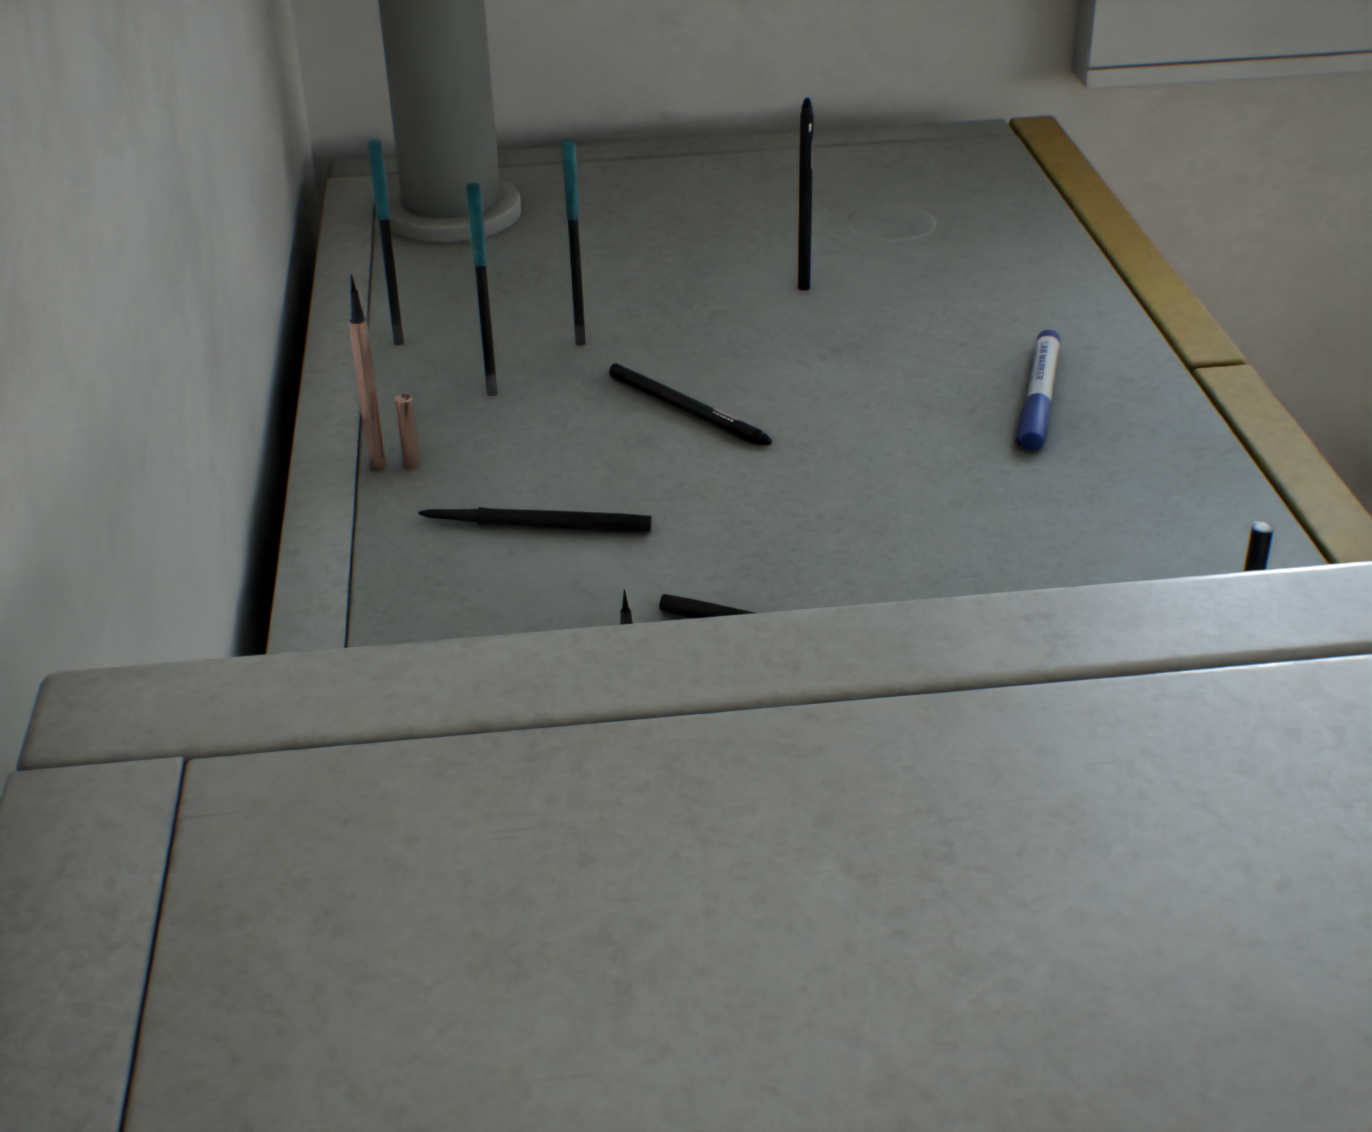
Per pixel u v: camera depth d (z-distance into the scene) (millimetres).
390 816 458
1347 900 426
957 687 498
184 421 871
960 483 1055
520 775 469
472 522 1032
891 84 1584
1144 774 464
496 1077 389
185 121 942
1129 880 433
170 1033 401
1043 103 1609
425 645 517
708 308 1250
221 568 940
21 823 458
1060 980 408
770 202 1399
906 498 1043
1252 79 1619
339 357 1202
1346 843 442
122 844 451
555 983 410
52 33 673
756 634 518
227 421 998
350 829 454
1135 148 1643
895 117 1601
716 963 414
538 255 1328
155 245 835
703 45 1546
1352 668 499
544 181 1443
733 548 1005
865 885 434
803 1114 379
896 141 1499
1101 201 1386
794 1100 382
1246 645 508
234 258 1071
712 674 503
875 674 501
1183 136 1642
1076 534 1009
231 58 1126
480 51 1306
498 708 492
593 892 434
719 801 460
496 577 986
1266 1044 391
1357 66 1575
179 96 931
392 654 514
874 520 1025
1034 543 1002
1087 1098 381
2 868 445
